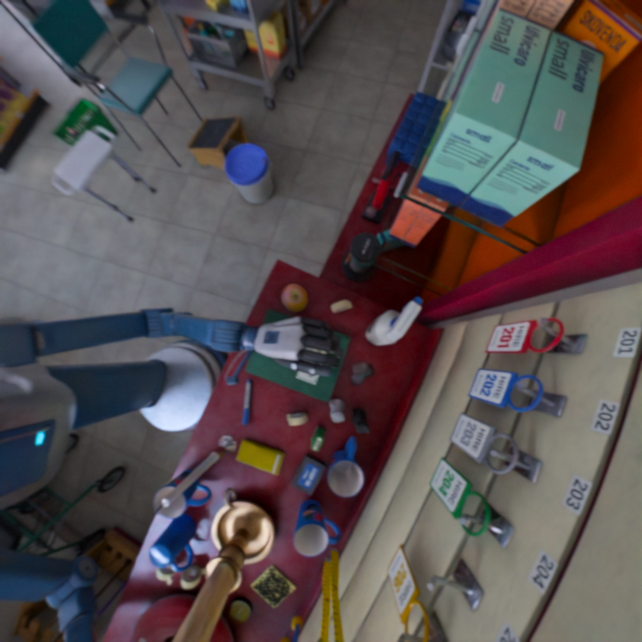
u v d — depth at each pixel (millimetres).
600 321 210
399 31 1804
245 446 637
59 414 544
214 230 1649
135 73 1305
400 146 937
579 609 129
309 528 592
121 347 1583
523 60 224
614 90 292
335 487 545
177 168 1721
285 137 1714
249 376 675
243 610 589
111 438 1516
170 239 1656
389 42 1792
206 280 1611
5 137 1691
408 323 431
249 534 591
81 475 1494
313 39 1821
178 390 1255
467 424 301
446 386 446
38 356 491
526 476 213
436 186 318
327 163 1675
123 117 1806
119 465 1494
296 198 1653
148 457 1494
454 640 194
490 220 327
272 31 1367
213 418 665
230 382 535
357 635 329
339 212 1629
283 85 1772
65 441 580
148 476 1480
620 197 234
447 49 1366
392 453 534
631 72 268
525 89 220
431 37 1787
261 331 545
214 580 428
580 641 120
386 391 657
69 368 763
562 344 239
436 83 1729
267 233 1631
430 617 228
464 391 383
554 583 155
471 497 268
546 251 279
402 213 507
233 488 642
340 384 663
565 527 163
